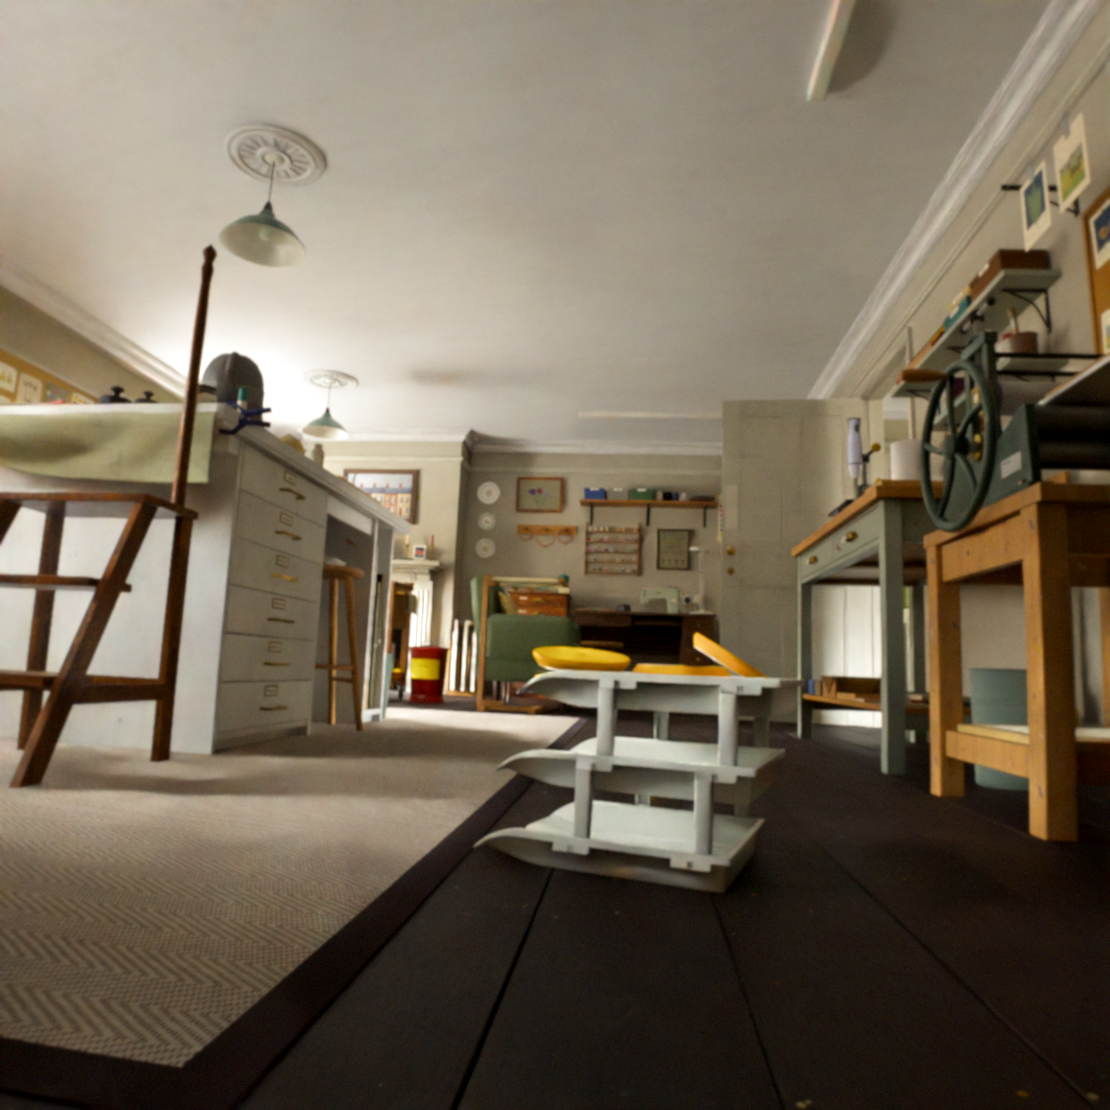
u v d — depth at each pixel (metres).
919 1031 0.589
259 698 2.265
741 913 0.888
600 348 5.064
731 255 3.841
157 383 6.030
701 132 2.948
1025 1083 0.507
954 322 2.843
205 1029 0.537
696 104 2.797
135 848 1.020
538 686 1.111
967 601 3.080
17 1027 0.513
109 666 2.068
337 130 3.017
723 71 2.626
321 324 4.854
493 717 3.938
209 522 2.097
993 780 1.989
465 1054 0.536
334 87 2.776
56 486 2.167
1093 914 0.896
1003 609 2.764
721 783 0.986
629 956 0.741
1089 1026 0.594
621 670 1.149
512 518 7.222
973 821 1.506
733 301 4.326
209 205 3.560
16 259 4.089
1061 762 1.341
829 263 3.862
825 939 0.804
